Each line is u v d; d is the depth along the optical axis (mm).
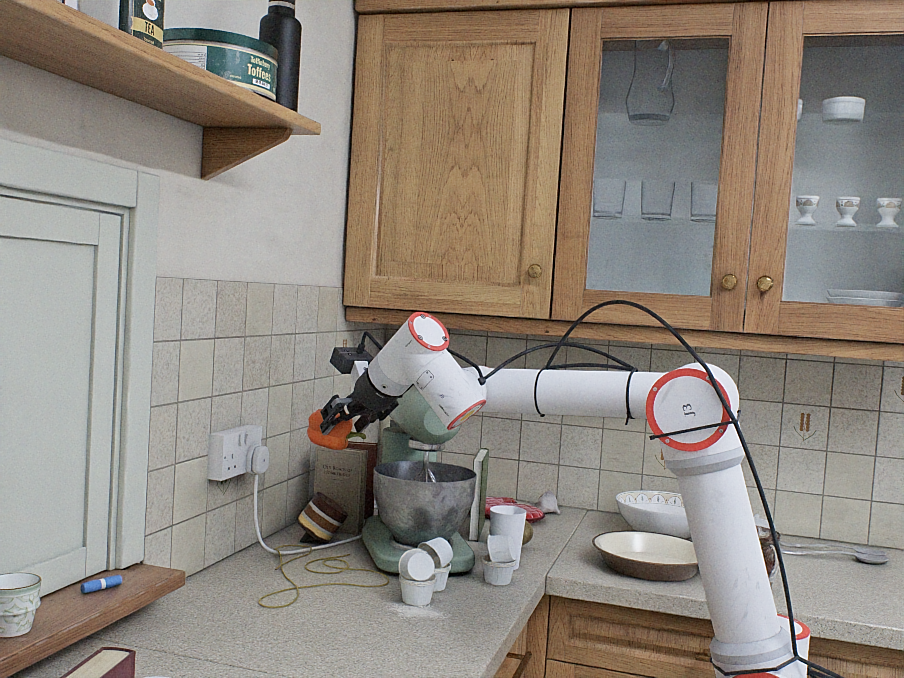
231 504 1778
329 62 2074
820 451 2205
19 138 1188
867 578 1905
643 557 1935
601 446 2362
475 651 1387
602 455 2361
